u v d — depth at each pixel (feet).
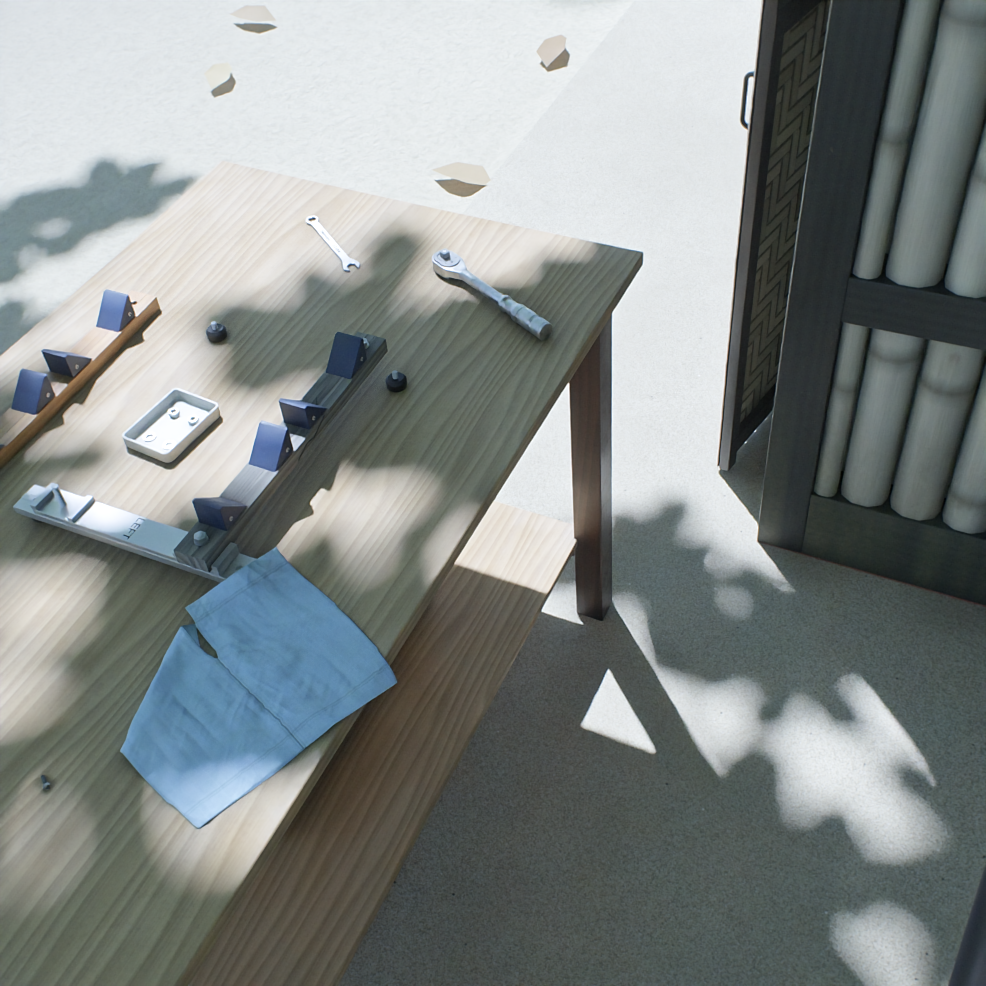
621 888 6.557
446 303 5.917
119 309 5.813
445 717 6.516
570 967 6.291
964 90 5.644
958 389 6.720
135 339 5.885
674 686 7.416
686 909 6.457
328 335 5.808
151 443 5.340
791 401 7.232
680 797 6.900
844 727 7.145
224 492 4.842
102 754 4.260
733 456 8.547
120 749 4.268
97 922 3.842
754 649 7.566
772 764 7.007
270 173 6.854
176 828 4.039
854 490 7.523
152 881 3.918
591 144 11.842
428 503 4.983
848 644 7.546
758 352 8.276
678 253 10.510
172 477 5.200
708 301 10.018
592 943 6.367
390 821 6.117
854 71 5.770
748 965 6.242
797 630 7.644
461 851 6.767
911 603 7.733
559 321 5.755
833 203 6.256
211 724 4.287
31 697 4.454
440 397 5.438
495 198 11.320
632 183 11.318
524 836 6.801
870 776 6.919
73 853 4.010
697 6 13.611
